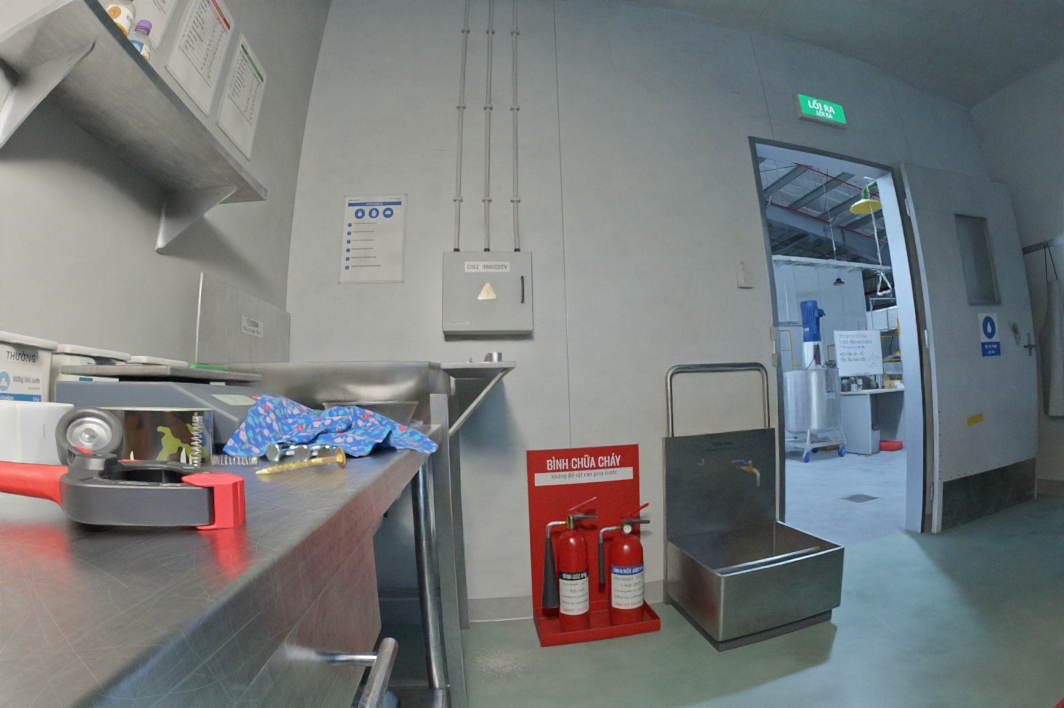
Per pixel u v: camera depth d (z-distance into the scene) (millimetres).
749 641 1402
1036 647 822
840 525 2555
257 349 1396
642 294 1984
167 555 141
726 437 1929
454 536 1692
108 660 65
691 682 1224
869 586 1661
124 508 156
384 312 1801
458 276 1746
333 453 433
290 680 187
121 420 313
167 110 608
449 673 1026
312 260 1772
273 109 1474
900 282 2356
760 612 1389
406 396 1123
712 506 1887
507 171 1946
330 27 1884
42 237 510
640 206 2028
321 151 1821
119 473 211
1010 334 2182
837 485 3610
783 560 1565
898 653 1122
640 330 1965
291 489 292
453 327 1723
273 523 206
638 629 1578
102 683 57
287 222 1720
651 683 1245
